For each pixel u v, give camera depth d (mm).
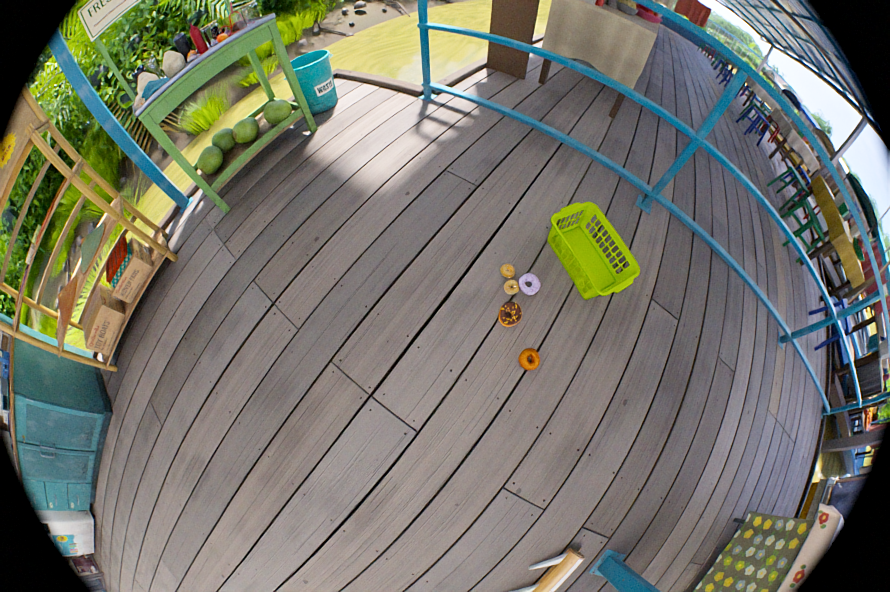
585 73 850
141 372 878
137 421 768
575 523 695
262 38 751
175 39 510
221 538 608
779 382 770
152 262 1020
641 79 1919
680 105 1789
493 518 726
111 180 1742
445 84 1534
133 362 894
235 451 791
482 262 1084
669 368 895
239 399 876
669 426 803
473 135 1375
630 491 719
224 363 928
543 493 755
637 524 651
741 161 1535
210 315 1008
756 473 593
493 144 1345
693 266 1072
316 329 987
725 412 782
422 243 1116
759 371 823
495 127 1405
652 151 1398
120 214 672
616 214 1177
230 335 975
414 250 1104
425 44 1160
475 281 1054
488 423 860
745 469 627
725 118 1918
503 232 1135
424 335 980
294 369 929
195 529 595
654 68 2185
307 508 728
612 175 1281
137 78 462
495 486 774
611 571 517
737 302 986
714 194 1289
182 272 1101
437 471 800
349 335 985
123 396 807
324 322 997
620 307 1001
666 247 1111
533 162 1296
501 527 710
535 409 873
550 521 709
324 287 1051
